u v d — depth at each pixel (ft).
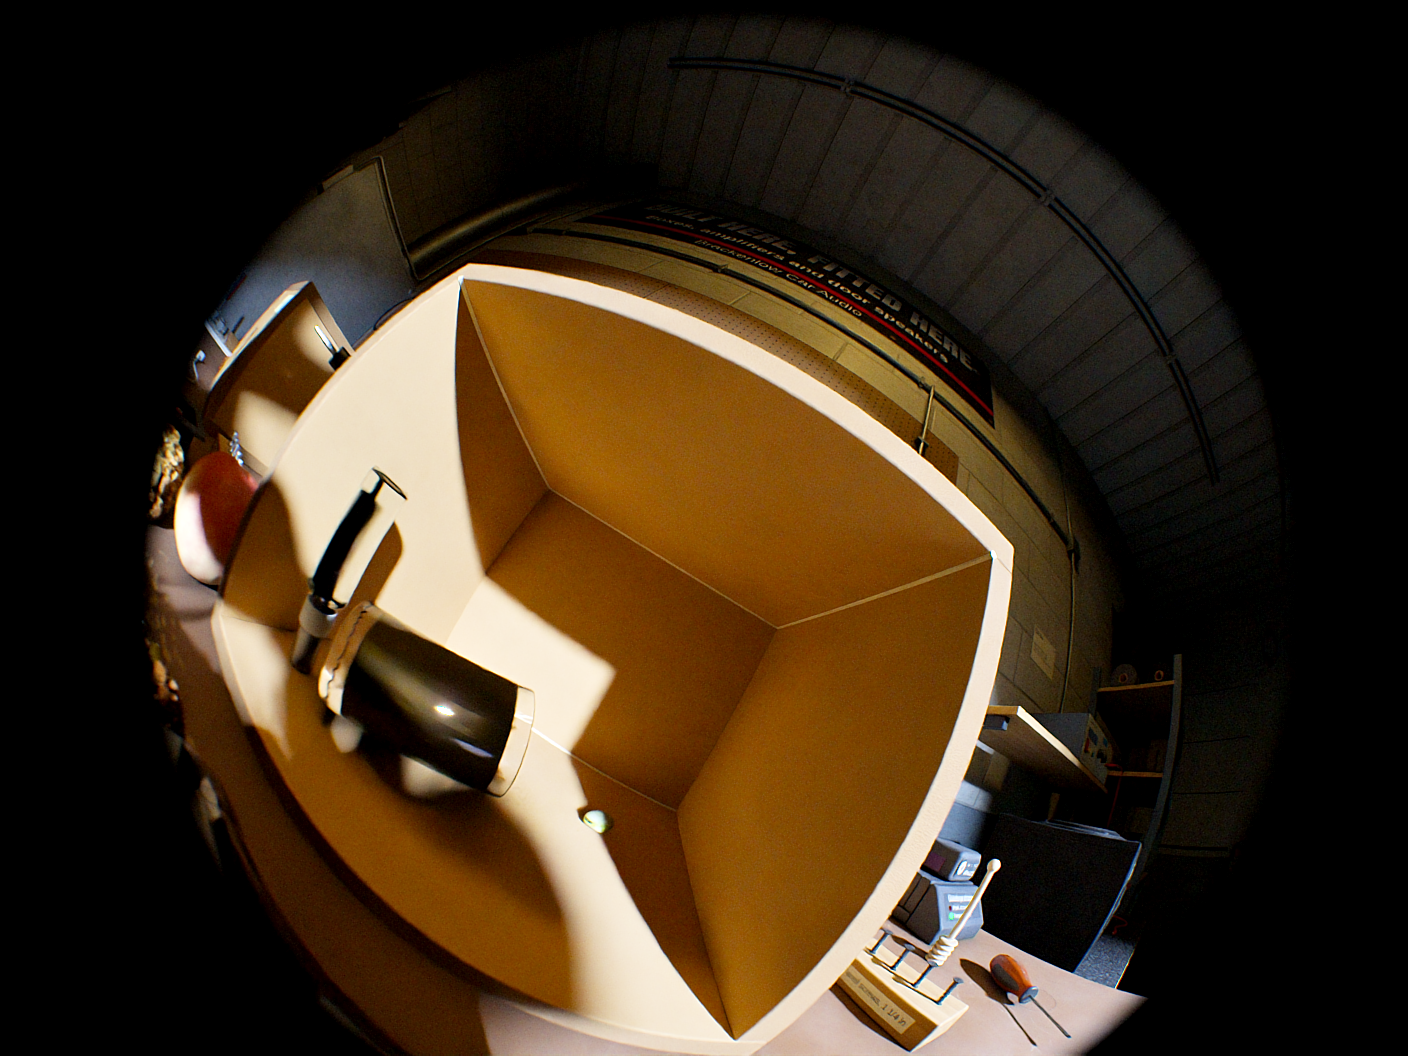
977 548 0.375
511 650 0.963
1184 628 4.245
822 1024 0.205
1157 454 2.967
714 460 0.529
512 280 0.305
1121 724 2.461
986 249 2.841
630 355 0.387
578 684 0.994
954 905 0.597
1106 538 4.485
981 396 3.720
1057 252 1.776
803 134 2.109
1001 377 4.389
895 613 0.541
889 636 0.521
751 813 0.565
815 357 2.769
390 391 0.324
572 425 0.634
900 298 4.057
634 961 0.257
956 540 0.389
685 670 1.083
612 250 2.827
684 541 0.915
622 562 1.117
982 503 2.988
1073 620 3.009
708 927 0.388
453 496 0.663
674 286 2.670
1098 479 5.007
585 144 2.643
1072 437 4.872
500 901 0.241
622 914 0.357
